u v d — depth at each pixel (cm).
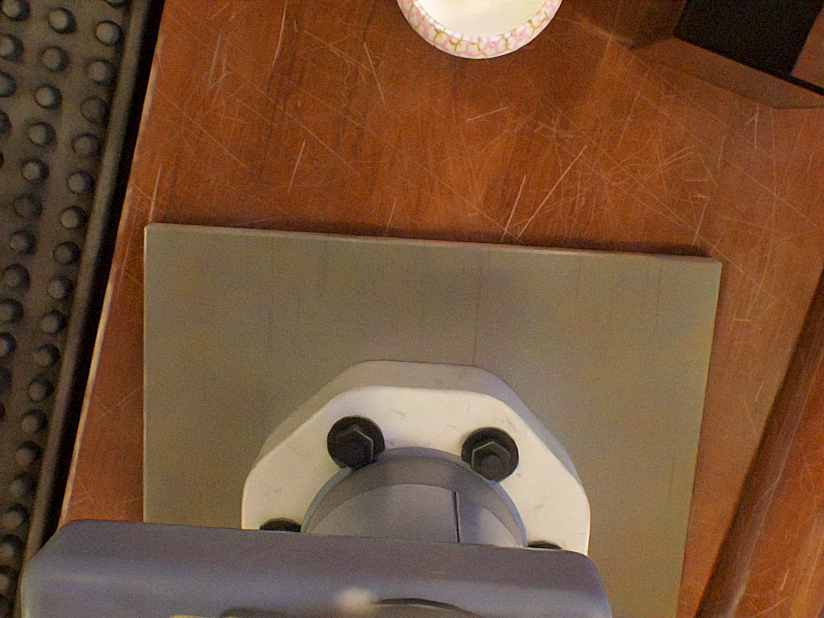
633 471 44.9
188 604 26.6
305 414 41.6
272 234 43.1
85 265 46.1
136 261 44.8
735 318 44.7
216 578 26.8
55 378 48.1
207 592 26.6
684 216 43.7
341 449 39.2
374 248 43.0
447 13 38.7
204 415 44.8
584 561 28.9
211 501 45.7
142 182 44.0
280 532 29.6
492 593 26.7
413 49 42.5
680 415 44.2
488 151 43.4
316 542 29.0
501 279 43.1
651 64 42.4
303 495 40.7
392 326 43.7
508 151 43.3
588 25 42.1
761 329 44.7
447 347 43.8
